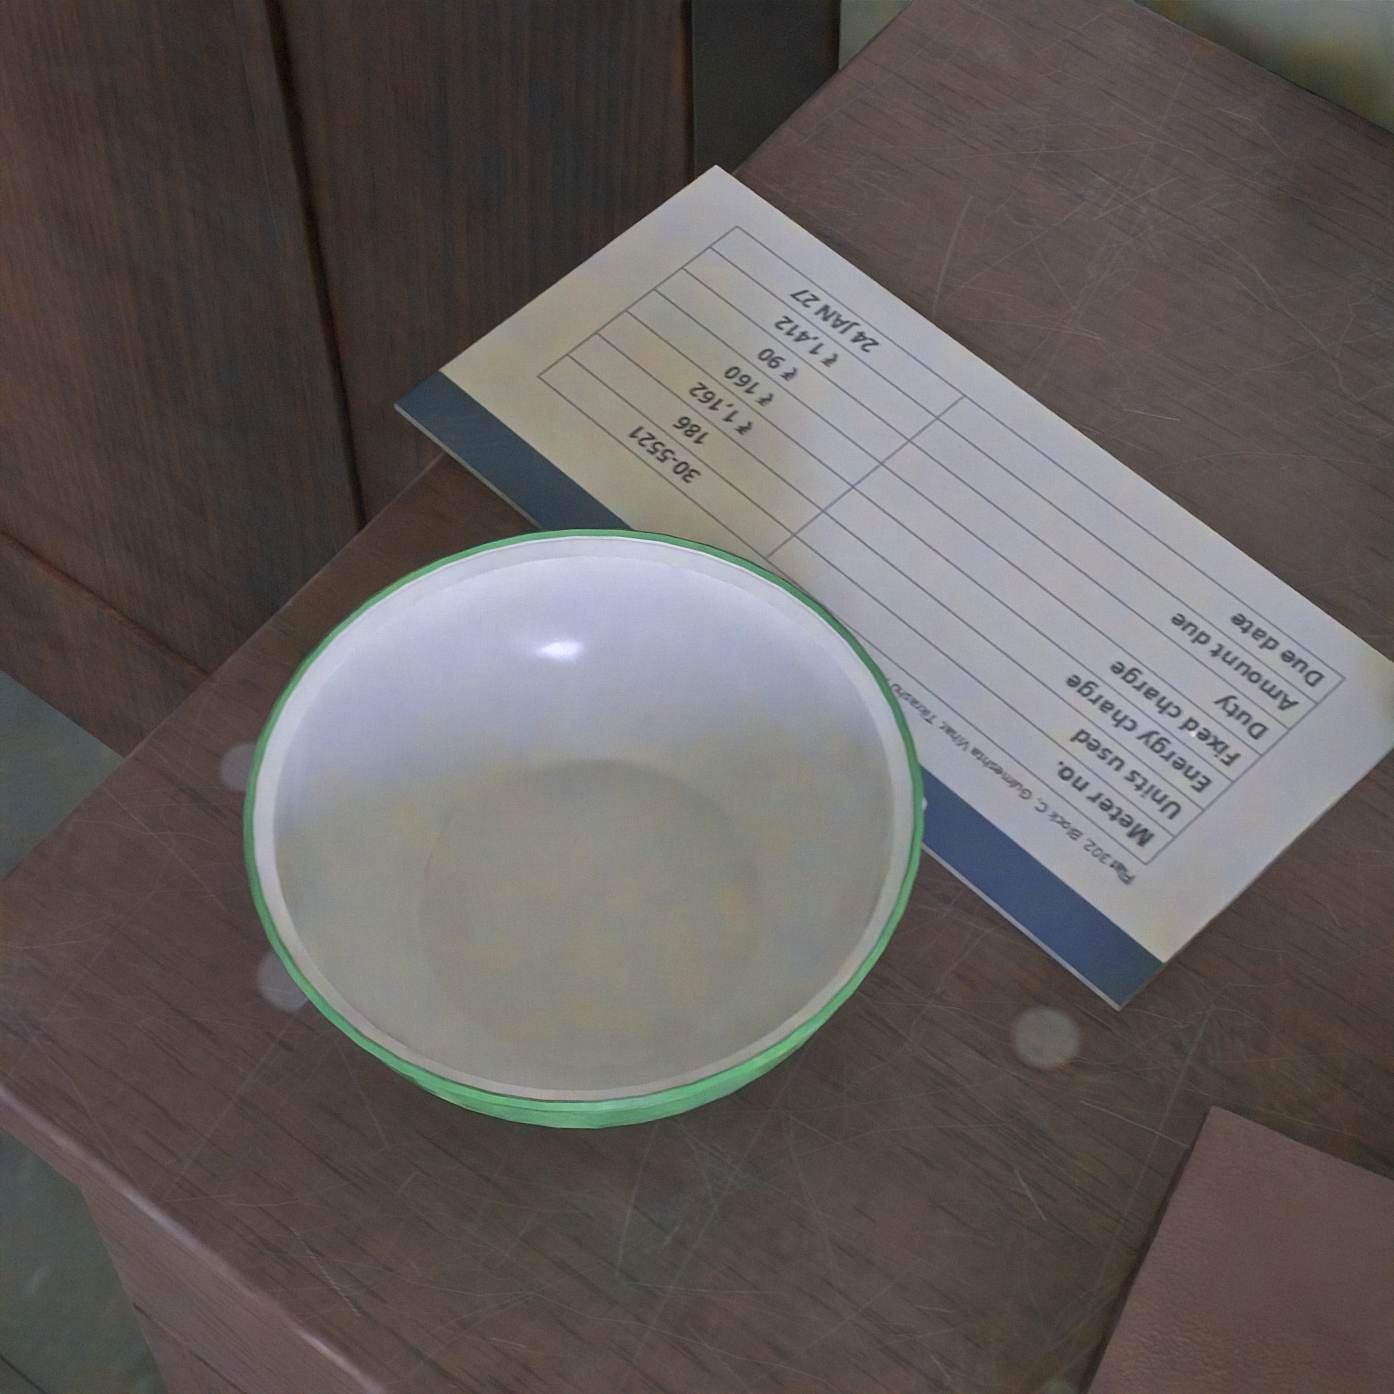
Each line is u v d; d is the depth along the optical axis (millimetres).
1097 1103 539
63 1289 1463
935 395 626
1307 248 650
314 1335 517
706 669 572
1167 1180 530
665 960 554
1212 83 678
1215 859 564
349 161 1020
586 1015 548
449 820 570
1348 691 584
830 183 663
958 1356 513
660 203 915
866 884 543
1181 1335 493
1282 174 662
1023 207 658
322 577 606
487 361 633
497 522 613
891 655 590
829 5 796
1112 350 635
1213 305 642
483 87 934
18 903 565
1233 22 708
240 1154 536
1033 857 565
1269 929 558
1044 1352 513
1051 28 688
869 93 678
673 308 641
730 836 568
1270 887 563
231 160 1074
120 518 1382
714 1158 534
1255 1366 490
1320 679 586
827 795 558
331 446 1172
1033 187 661
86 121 1127
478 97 940
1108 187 661
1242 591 598
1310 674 586
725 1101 540
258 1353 626
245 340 1168
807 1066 544
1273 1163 510
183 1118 540
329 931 543
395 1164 534
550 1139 537
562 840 569
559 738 577
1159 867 563
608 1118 508
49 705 1651
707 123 867
